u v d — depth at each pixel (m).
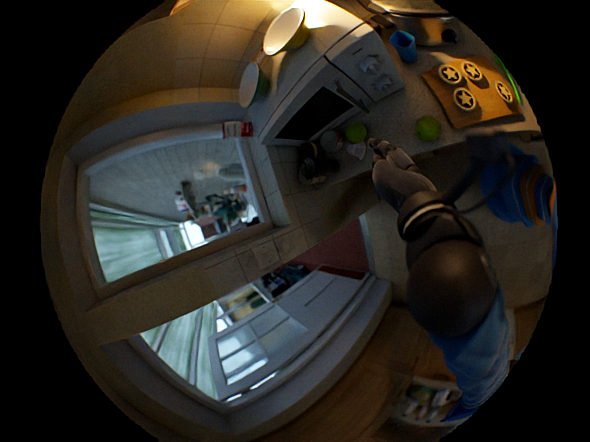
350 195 0.861
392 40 0.103
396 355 0.671
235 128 0.480
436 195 0.081
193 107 0.344
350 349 0.764
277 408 0.380
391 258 1.273
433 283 0.051
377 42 0.086
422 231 0.090
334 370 0.644
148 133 0.306
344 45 0.109
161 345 0.562
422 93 0.185
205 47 0.158
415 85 0.185
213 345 0.932
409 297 0.068
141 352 0.191
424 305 0.052
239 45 0.210
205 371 0.915
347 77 0.192
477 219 0.528
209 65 0.245
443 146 0.214
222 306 3.776
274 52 0.152
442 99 0.146
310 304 1.364
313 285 1.721
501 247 0.336
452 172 0.623
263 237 0.481
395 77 0.174
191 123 0.421
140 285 0.252
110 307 0.114
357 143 0.382
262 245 0.459
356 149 0.416
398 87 0.211
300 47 0.157
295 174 0.591
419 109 0.217
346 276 1.645
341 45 0.112
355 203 0.892
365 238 1.466
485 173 0.358
